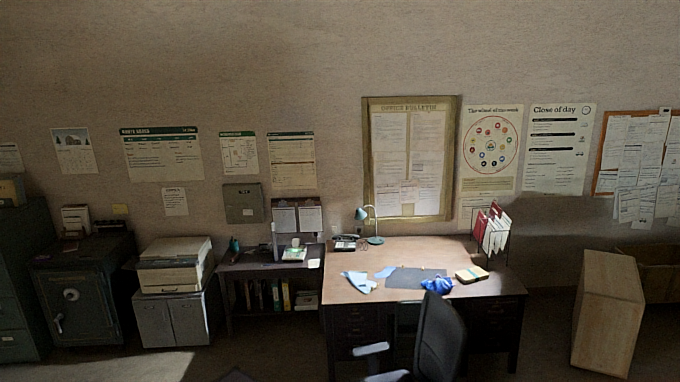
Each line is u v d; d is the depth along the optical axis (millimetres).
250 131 3891
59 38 3523
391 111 3894
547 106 3977
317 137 3951
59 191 3979
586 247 4545
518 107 3964
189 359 3850
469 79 3848
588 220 4432
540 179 4233
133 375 3673
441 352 2716
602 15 3721
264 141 3934
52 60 3579
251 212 4077
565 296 4688
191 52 3624
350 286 3476
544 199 4315
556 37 3764
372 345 2933
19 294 3615
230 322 4043
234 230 4228
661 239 4568
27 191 3961
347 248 4015
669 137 4142
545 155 4146
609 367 3541
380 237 4257
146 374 3682
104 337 3824
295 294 4449
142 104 3750
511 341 3505
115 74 3648
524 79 3878
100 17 3487
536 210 4354
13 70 3588
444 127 3973
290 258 3921
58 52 3560
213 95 3761
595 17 3723
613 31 3775
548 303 4572
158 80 3687
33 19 3463
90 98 3705
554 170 4207
